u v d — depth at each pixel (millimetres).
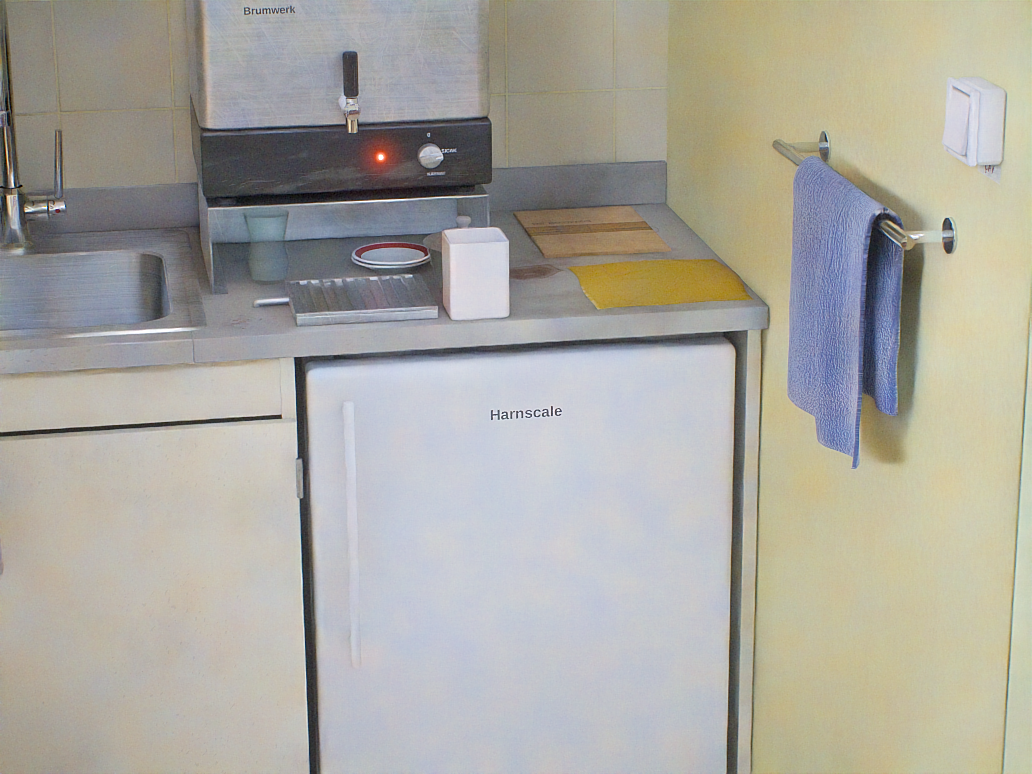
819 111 2701
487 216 3040
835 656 2770
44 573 2896
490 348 2986
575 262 3141
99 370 2851
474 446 2953
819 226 2512
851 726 2725
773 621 3025
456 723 3063
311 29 2929
